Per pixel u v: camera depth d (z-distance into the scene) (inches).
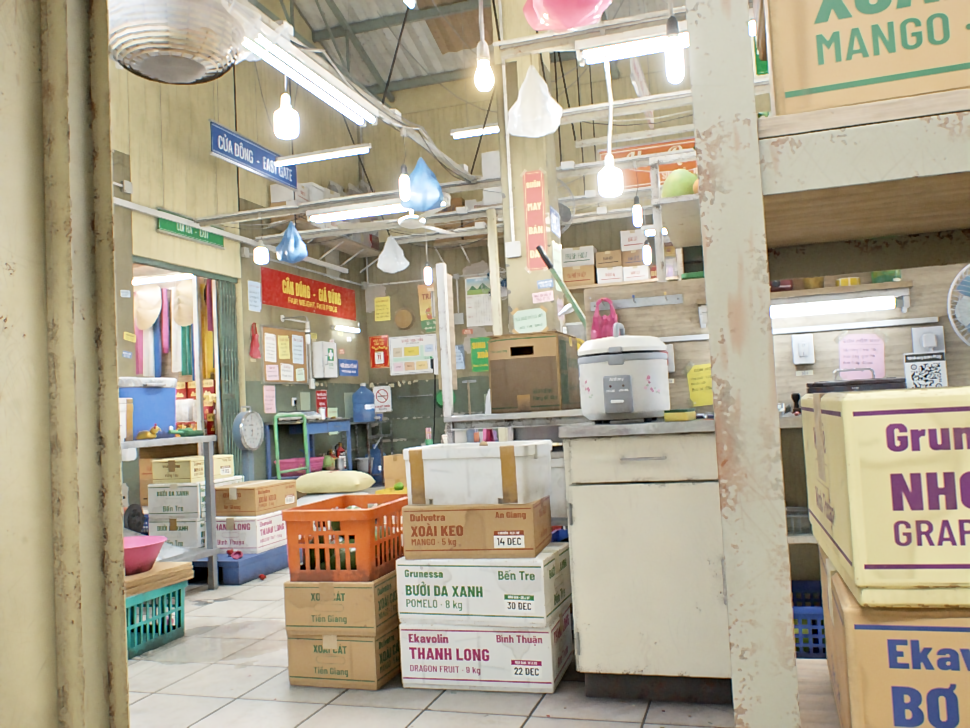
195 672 109.84
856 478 19.99
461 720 87.76
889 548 19.73
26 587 48.87
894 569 19.68
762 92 190.40
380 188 422.77
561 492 118.53
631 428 89.72
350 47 396.99
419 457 100.83
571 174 251.30
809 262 32.89
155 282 412.11
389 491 288.38
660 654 88.74
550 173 209.60
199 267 295.53
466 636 97.21
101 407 54.55
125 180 260.38
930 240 31.62
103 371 54.60
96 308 54.95
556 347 121.35
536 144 206.60
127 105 265.63
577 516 91.93
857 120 18.31
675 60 110.23
